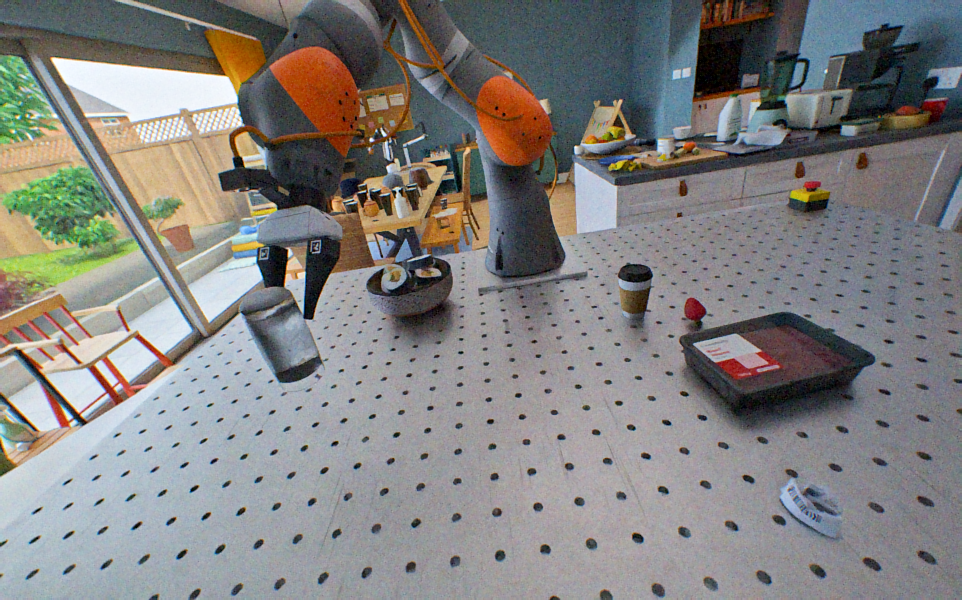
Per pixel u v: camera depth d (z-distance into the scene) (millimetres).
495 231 1028
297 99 498
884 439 464
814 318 690
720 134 2161
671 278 906
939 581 338
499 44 5155
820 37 2409
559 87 5411
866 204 1880
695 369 608
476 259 1182
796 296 760
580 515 441
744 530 400
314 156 509
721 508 423
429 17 737
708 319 738
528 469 507
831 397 531
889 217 1014
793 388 523
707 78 5145
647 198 1850
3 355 1511
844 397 535
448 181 6018
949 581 337
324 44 588
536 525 438
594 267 1027
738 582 361
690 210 1873
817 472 442
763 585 356
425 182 3242
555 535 425
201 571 453
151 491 575
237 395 761
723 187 1830
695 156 1821
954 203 1825
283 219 521
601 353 697
